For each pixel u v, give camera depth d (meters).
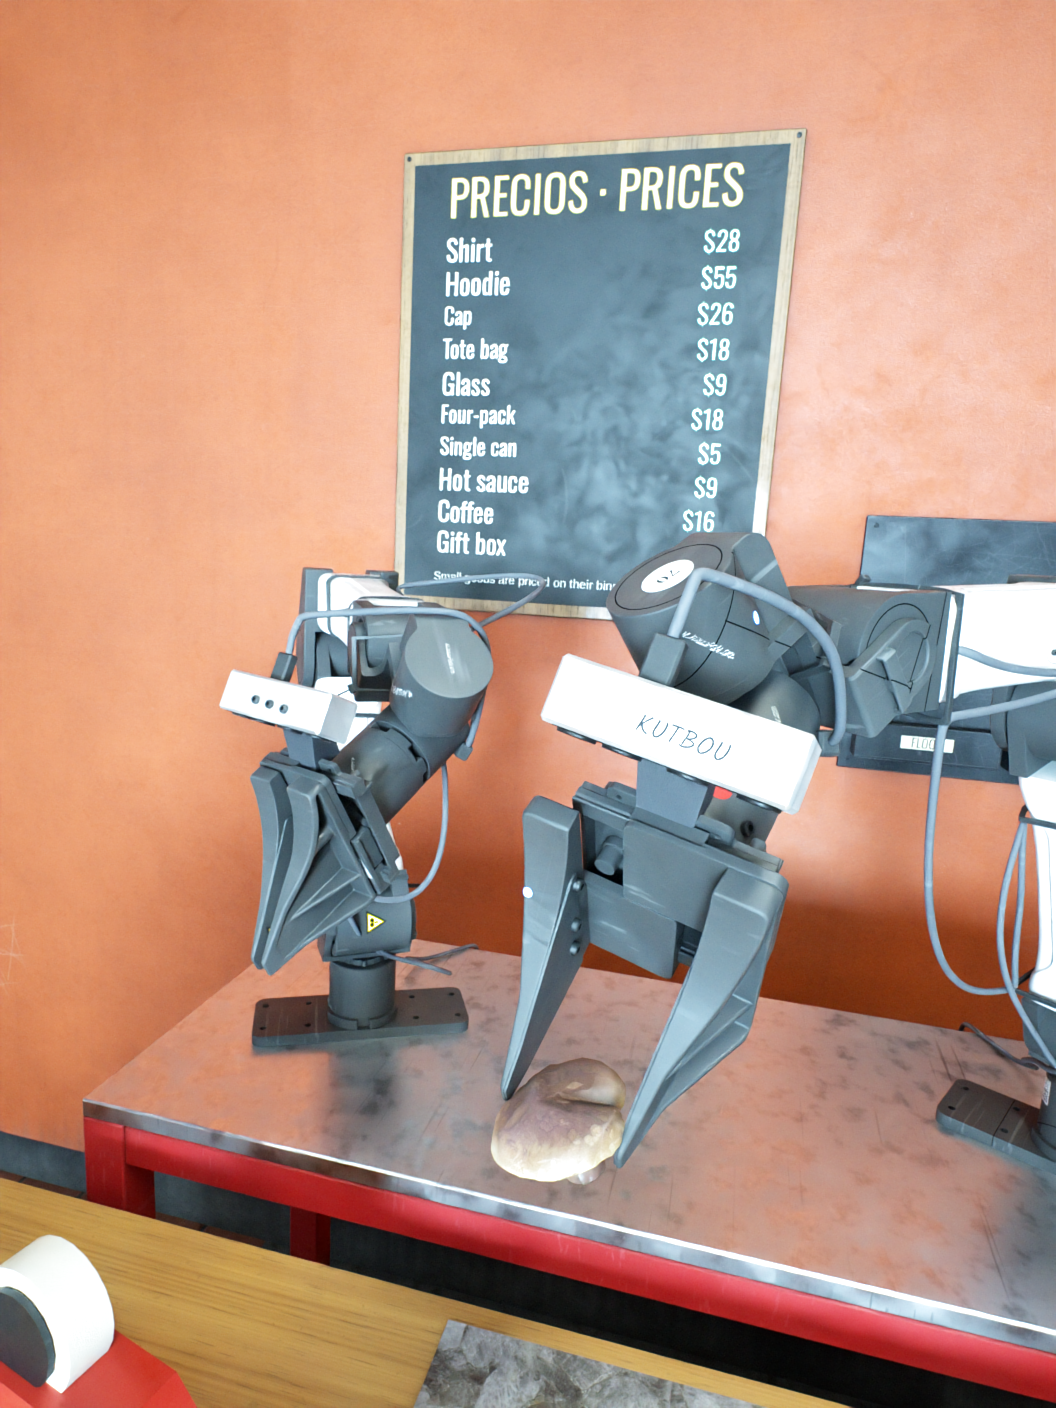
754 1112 0.726
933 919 0.497
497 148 1.310
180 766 1.649
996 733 0.588
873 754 1.284
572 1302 1.627
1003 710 0.443
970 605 0.428
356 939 0.765
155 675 1.630
